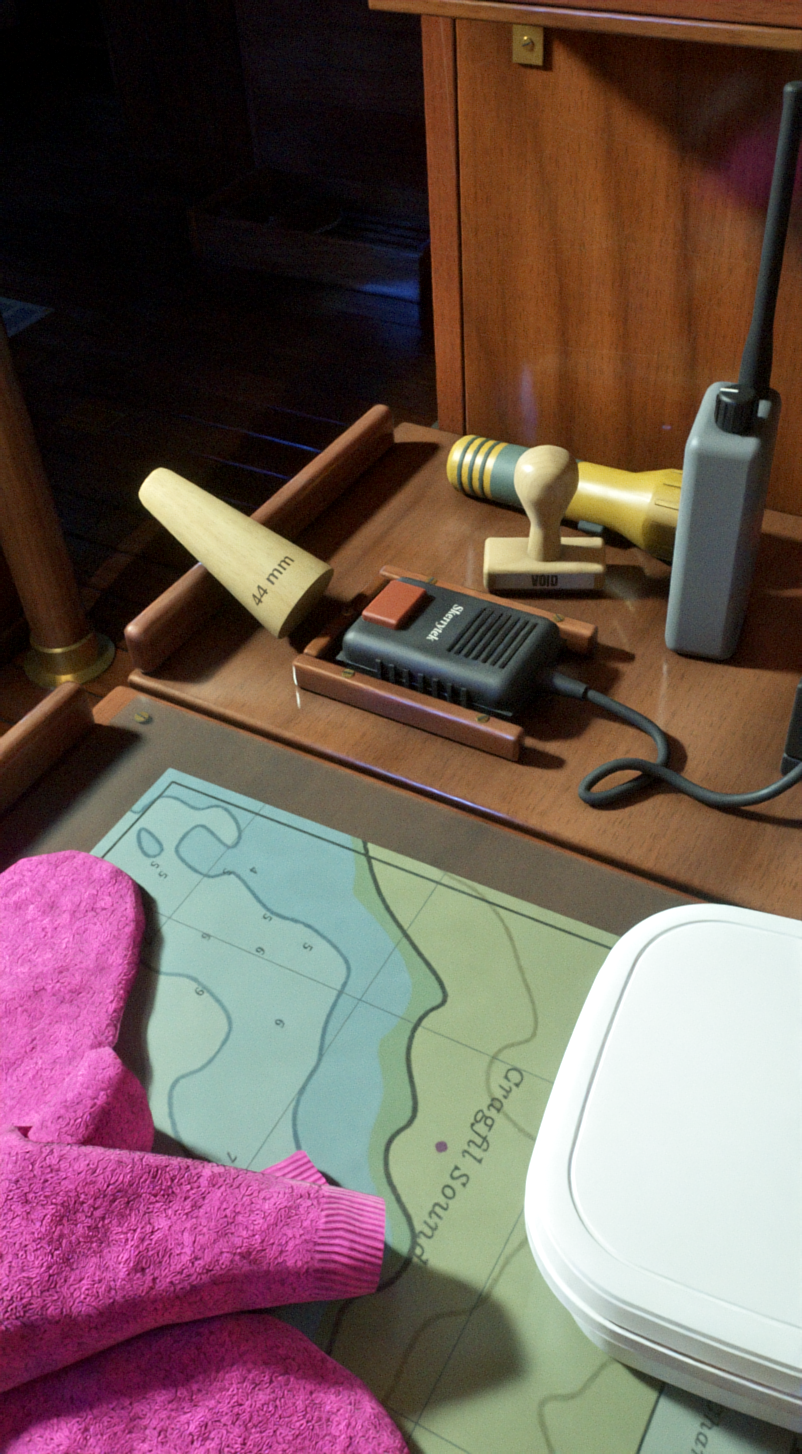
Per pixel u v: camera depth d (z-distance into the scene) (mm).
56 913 511
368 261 2891
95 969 488
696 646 615
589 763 574
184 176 3447
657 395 707
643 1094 371
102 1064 406
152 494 631
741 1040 381
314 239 2927
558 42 612
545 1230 348
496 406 766
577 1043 387
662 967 404
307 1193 388
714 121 600
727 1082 371
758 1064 375
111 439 2520
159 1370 367
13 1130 394
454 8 536
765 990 395
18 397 1687
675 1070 376
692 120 604
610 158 636
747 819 545
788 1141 356
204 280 3047
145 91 3336
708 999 393
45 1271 364
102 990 482
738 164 607
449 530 714
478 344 744
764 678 610
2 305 2992
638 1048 383
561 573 653
